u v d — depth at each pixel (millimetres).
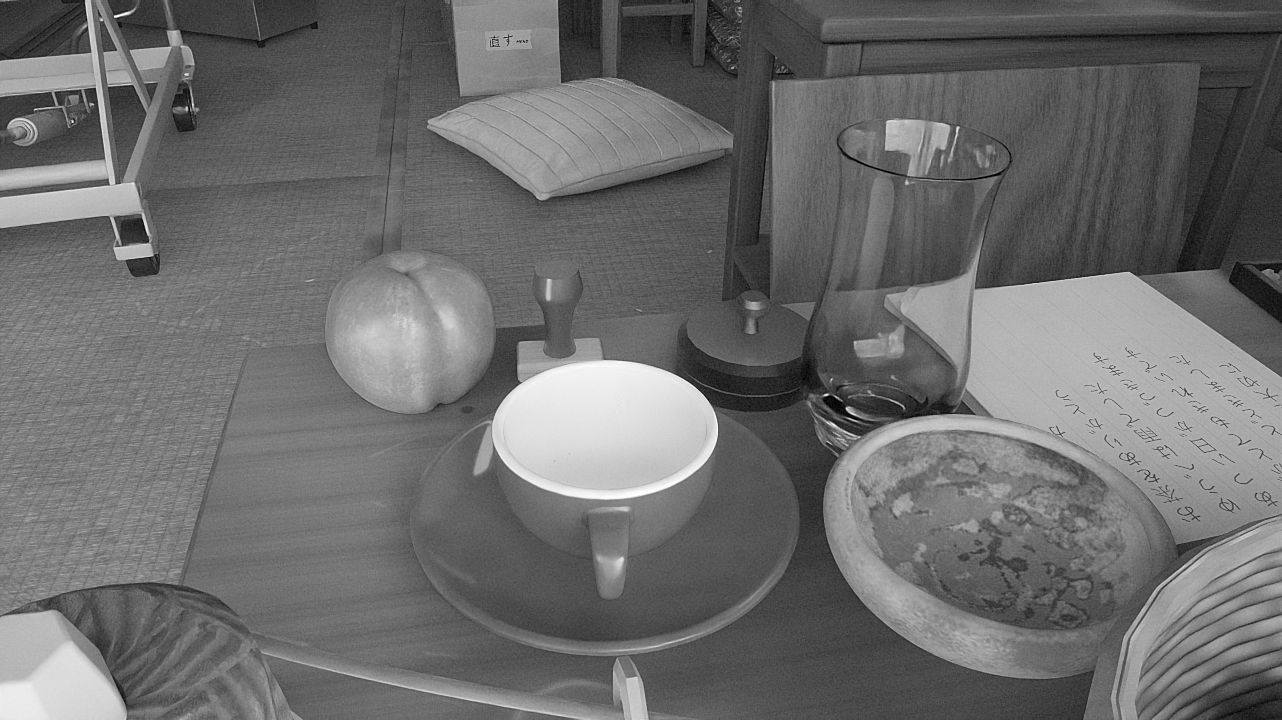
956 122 776
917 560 379
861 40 755
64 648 173
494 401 490
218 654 196
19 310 1250
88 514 920
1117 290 581
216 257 1385
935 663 352
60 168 1238
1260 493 421
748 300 485
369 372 440
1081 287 584
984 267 821
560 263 482
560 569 379
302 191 1592
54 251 1397
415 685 227
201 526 409
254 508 419
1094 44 812
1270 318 573
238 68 2205
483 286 467
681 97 2046
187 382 1114
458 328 446
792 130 749
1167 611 255
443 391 459
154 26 2460
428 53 2319
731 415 482
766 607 374
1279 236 1496
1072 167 811
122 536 895
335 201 1559
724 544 388
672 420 412
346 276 459
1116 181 824
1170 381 497
